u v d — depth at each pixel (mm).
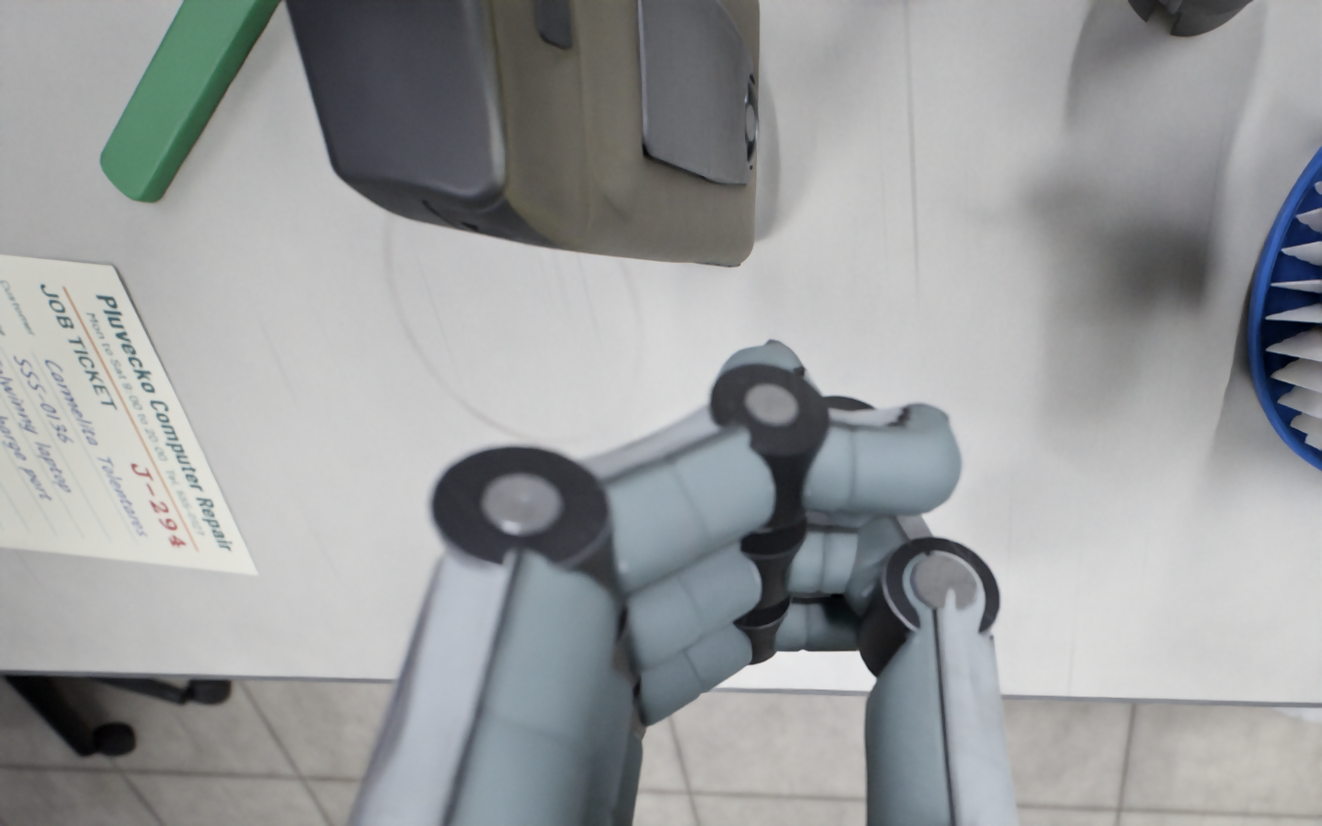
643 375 226
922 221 198
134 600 290
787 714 1192
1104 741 1163
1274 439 219
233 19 184
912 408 86
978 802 84
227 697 1259
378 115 92
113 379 242
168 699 1189
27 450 259
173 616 293
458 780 52
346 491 257
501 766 54
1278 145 182
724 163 146
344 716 1281
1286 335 198
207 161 206
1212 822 1231
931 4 174
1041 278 203
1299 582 243
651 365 225
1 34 195
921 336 213
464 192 97
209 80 191
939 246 201
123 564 281
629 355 224
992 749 89
